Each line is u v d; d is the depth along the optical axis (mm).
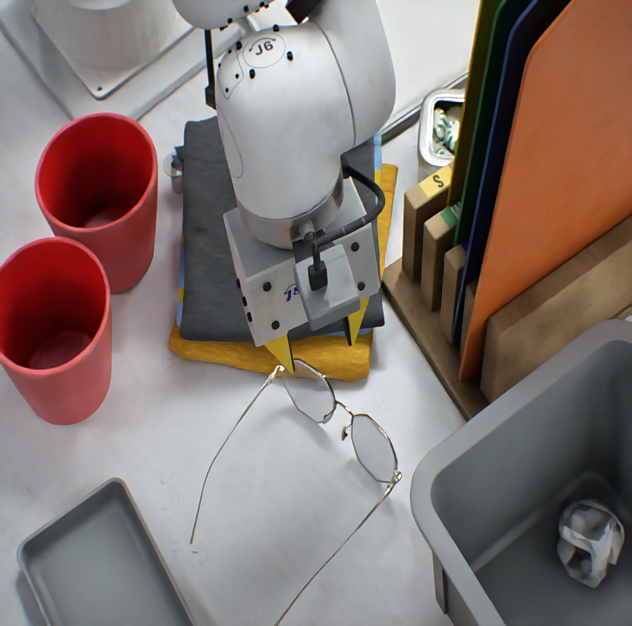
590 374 969
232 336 1093
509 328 1011
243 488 1070
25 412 1110
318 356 1100
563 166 908
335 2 832
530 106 814
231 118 831
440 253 1069
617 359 969
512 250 956
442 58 1254
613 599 1009
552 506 1046
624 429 1004
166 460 1084
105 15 1204
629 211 1050
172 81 1257
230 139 842
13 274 1072
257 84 820
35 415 1109
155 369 1125
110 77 1255
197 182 1166
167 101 1261
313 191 862
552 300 1023
